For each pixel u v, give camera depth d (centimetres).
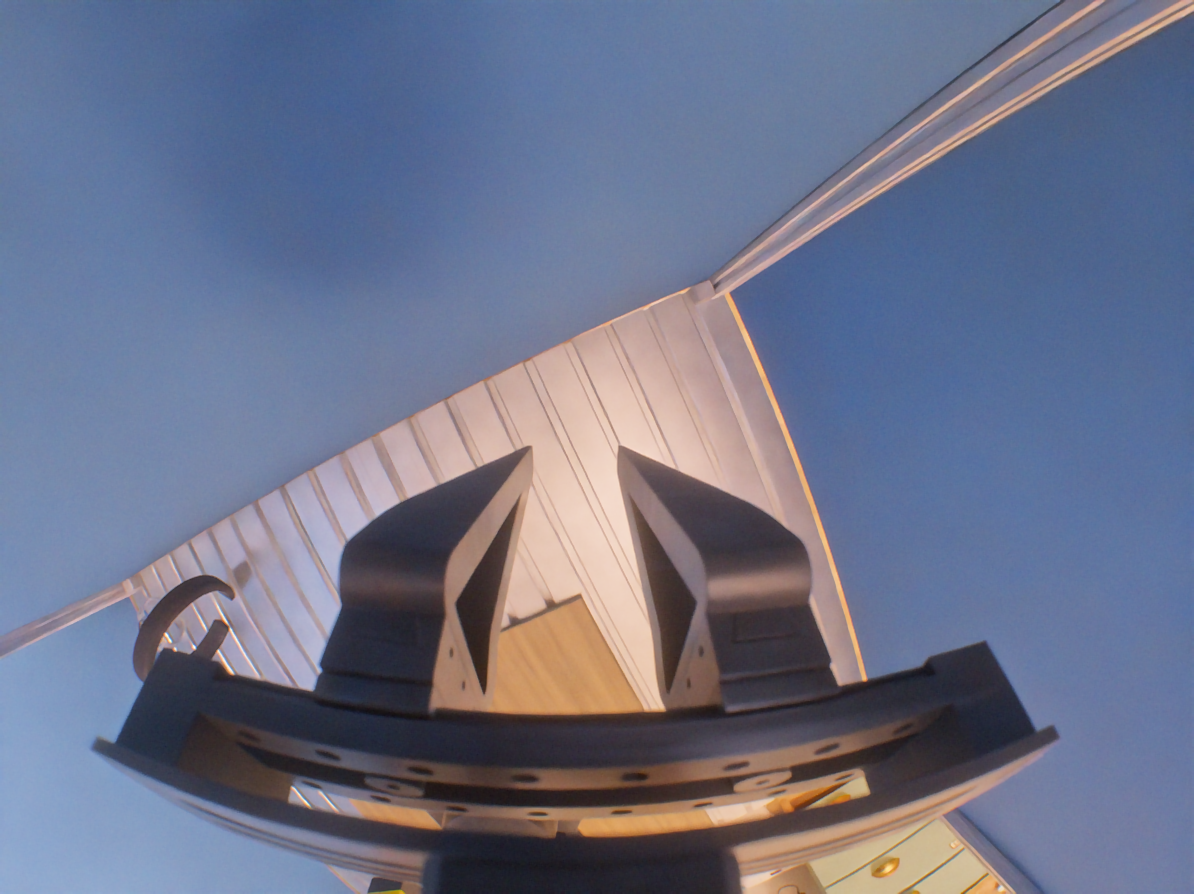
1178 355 8.5
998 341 17.5
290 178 6.0
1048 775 19.0
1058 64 7.2
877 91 11.5
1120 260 9.7
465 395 43.5
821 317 32.0
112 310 5.6
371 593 6.8
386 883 44.0
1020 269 14.6
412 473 43.4
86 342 5.6
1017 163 12.1
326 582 43.3
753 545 7.5
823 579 48.4
